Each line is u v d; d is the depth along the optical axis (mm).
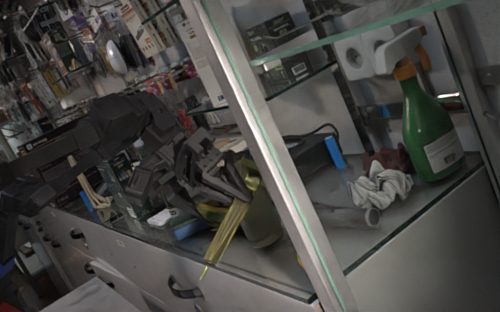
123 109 768
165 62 1800
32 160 686
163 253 1181
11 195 1096
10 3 2742
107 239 1641
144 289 1542
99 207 1775
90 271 2128
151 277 1393
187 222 1126
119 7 1651
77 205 2070
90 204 1803
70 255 2635
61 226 2346
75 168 1078
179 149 818
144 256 1341
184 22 1215
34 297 4711
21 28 2496
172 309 1378
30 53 2770
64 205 2193
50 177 2153
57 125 3503
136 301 1733
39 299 4600
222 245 780
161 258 1216
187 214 1164
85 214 1857
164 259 1199
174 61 1743
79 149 735
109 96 774
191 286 1129
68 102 3078
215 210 1018
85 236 1951
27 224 3618
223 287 963
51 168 2160
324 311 712
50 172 2156
